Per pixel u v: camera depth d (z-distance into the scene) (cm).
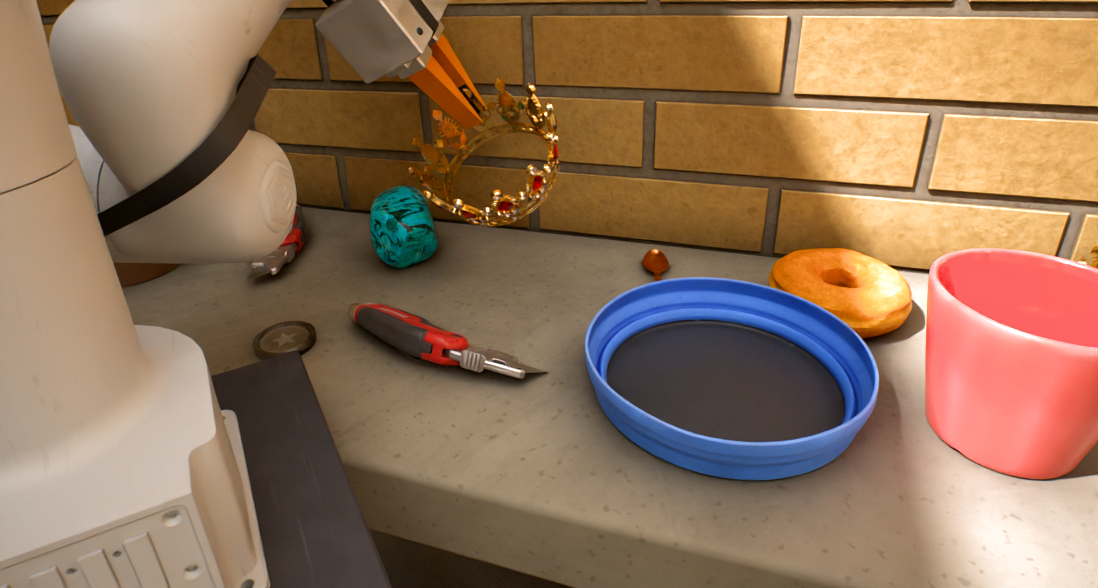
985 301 38.4
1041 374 30.0
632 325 47.2
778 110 53.8
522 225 66.8
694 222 60.4
